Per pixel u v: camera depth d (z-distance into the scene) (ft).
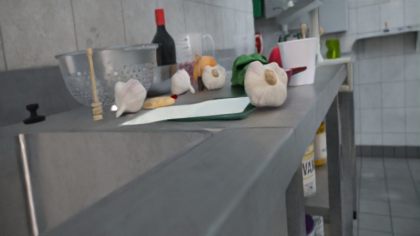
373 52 9.345
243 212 0.611
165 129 1.322
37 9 2.480
